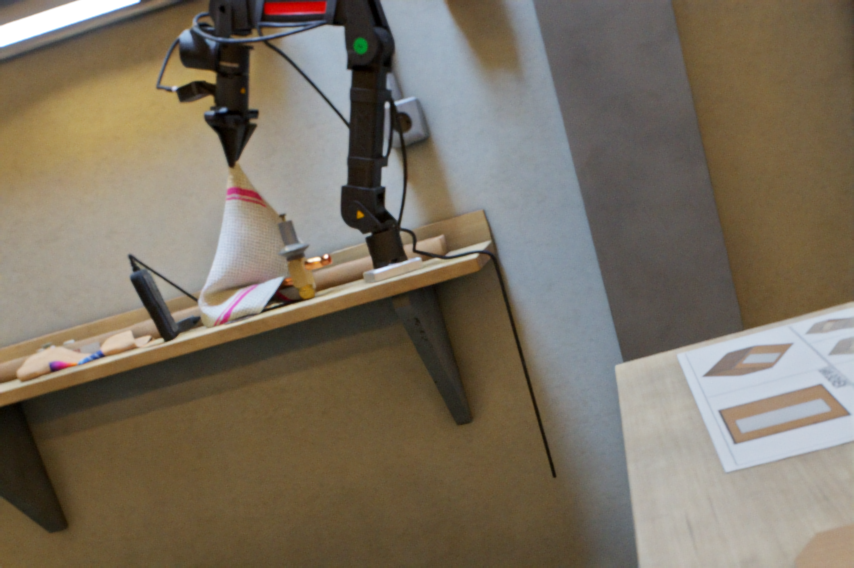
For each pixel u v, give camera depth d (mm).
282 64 2401
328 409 2606
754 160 2401
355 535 2688
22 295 2572
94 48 2413
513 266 2491
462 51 2373
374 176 2171
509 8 2345
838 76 2345
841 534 511
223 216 2497
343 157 2447
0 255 2549
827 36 2325
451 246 2473
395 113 2166
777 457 648
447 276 2130
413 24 2364
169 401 2622
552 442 2597
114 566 2746
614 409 2568
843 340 879
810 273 2459
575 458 2605
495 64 2377
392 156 2441
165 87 2236
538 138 2413
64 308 2575
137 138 2460
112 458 2669
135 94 2435
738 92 2365
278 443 2635
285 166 2459
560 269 2487
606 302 2502
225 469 2660
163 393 2617
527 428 2591
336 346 2563
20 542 2742
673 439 748
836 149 2385
